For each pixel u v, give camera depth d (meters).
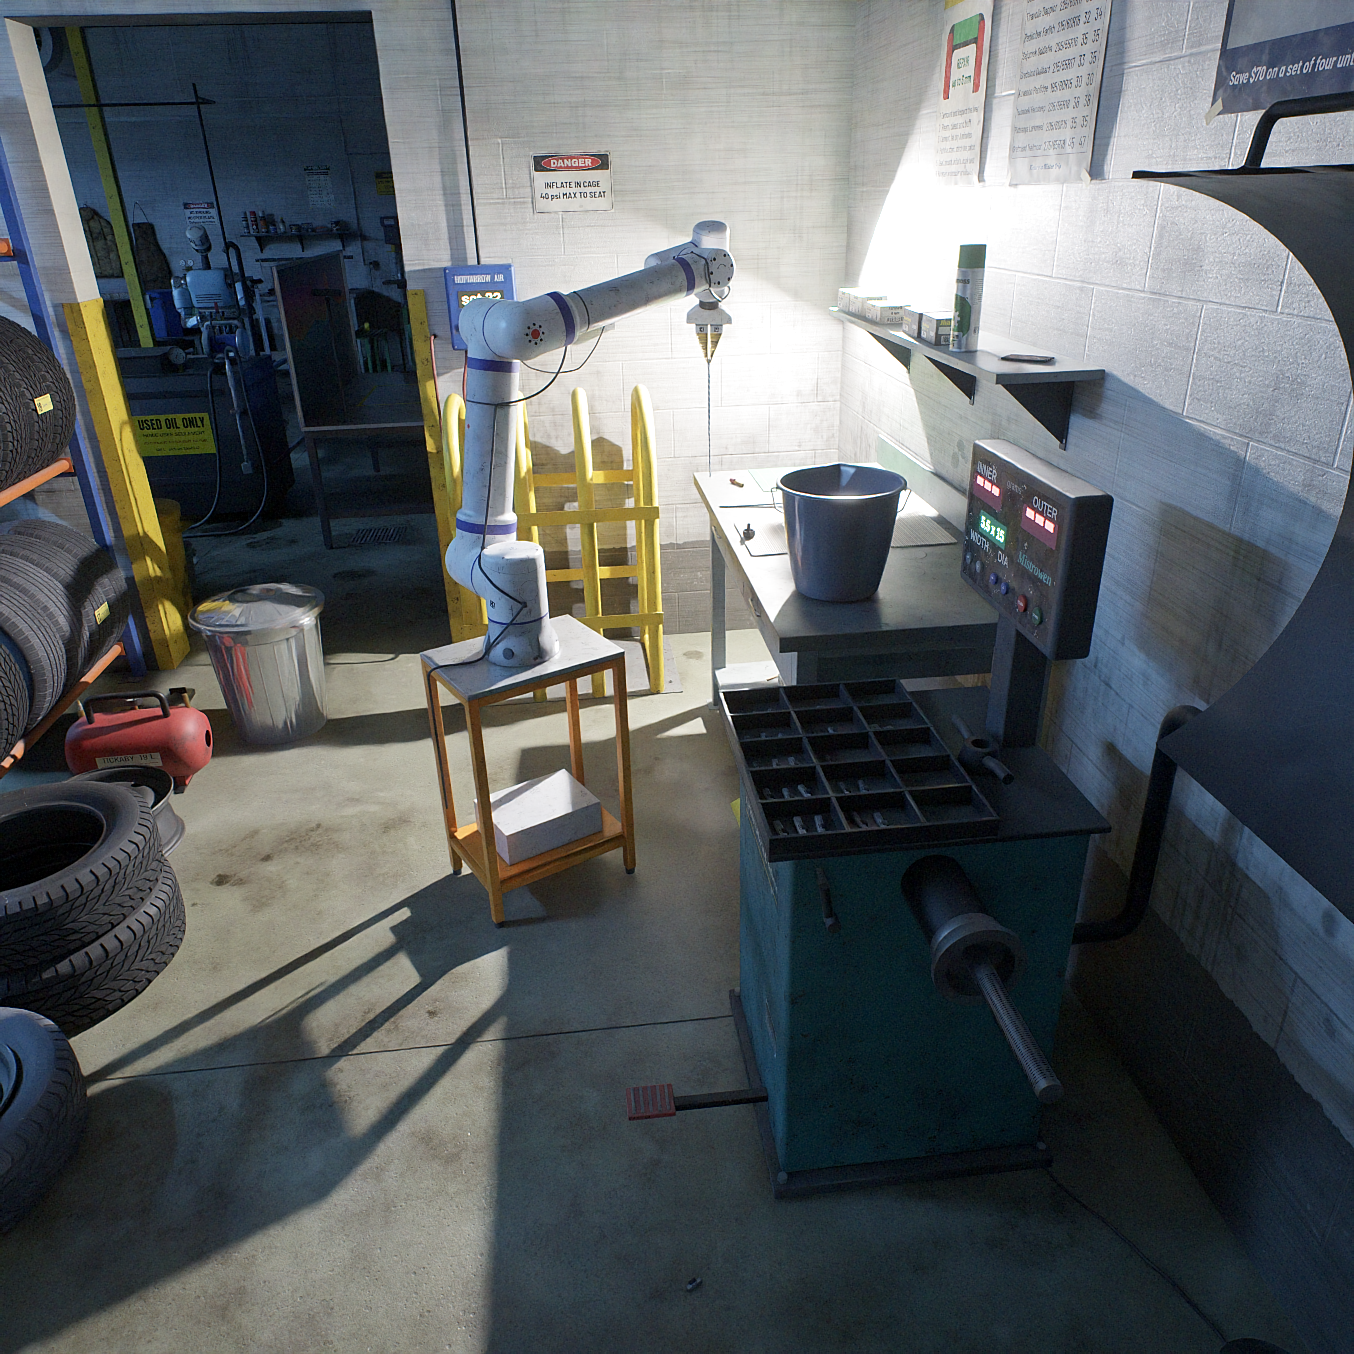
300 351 5.650
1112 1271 1.850
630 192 3.801
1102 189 2.100
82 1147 2.160
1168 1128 2.106
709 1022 2.433
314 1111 2.228
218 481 6.175
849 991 1.830
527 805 2.863
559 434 4.149
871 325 2.933
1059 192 2.278
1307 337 1.554
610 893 2.893
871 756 1.943
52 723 3.667
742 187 3.835
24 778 3.578
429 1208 2.005
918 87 3.084
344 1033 2.435
